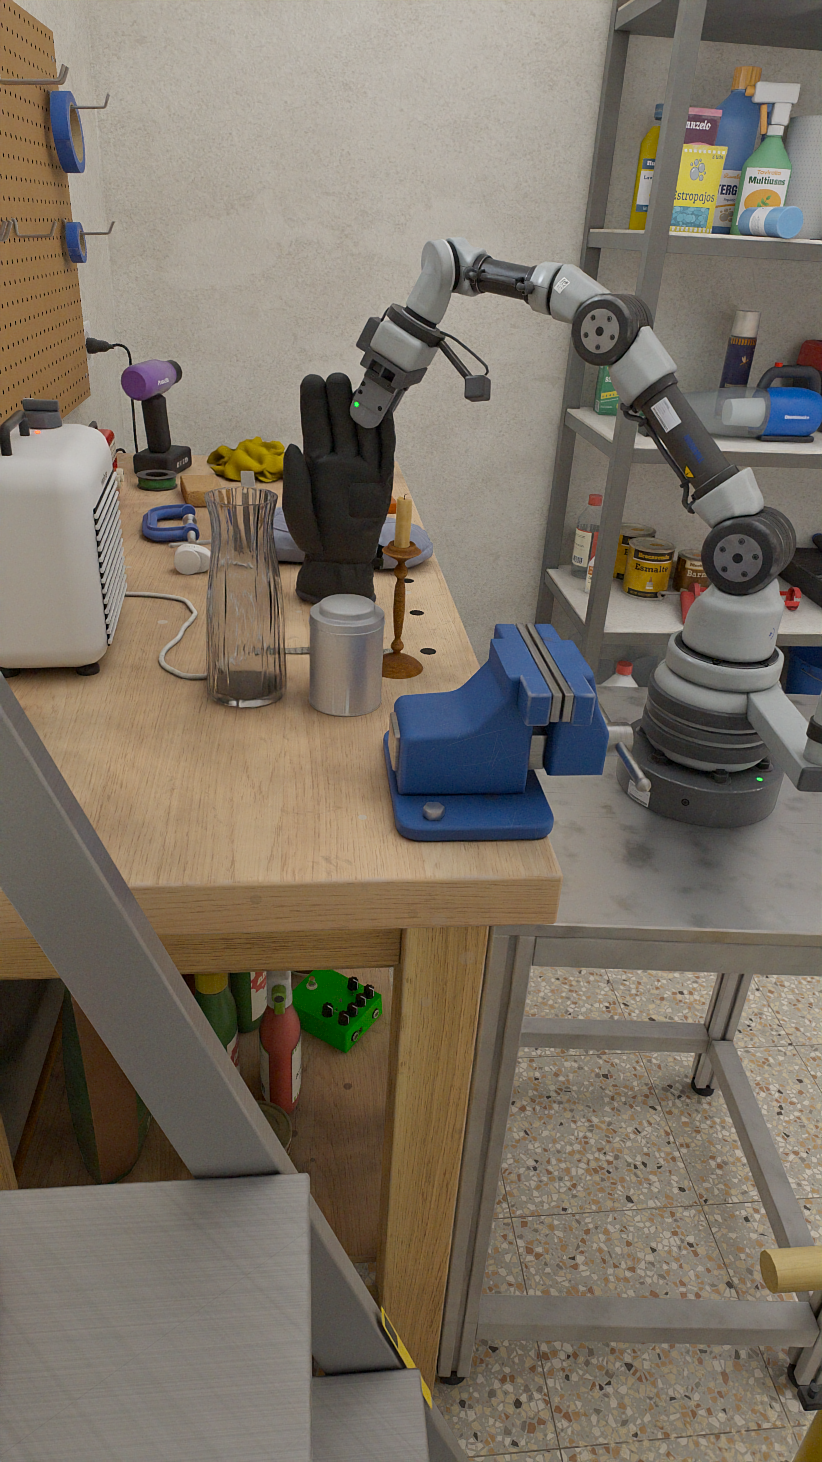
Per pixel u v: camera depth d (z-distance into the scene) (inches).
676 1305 45.41
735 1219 55.56
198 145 75.89
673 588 90.12
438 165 78.30
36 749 15.22
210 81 73.94
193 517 55.77
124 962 17.13
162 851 27.80
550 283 36.22
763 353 88.41
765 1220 55.60
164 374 64.29
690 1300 45.67
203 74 73.68
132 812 29.52
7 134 49.33
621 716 47.02
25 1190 19.68
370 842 28.76
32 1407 16.13
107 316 78.78
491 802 30.10
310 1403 16.45
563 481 90.20
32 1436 15.75
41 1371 16.63
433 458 89.93
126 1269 18.31
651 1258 53.15
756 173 72.00
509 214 80.59
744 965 33.61
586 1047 61.13
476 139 77.69
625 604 86.22
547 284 36.16
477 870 27.78
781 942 33.00
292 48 73.47
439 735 29.23
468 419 88.52
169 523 57.31
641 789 28.96
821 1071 65.94
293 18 72.57
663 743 38.76
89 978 17.23
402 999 31.45
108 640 37.61
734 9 64.86
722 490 34.95
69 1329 17.28
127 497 62.03
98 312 75.29
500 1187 56.61
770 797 38.72
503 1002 34.68
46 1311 17.54
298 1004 53.97
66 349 61.60
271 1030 46.92
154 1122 48.23
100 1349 17.00
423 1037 32.36
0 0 48.23
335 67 74.34
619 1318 44.72
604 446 75.94
